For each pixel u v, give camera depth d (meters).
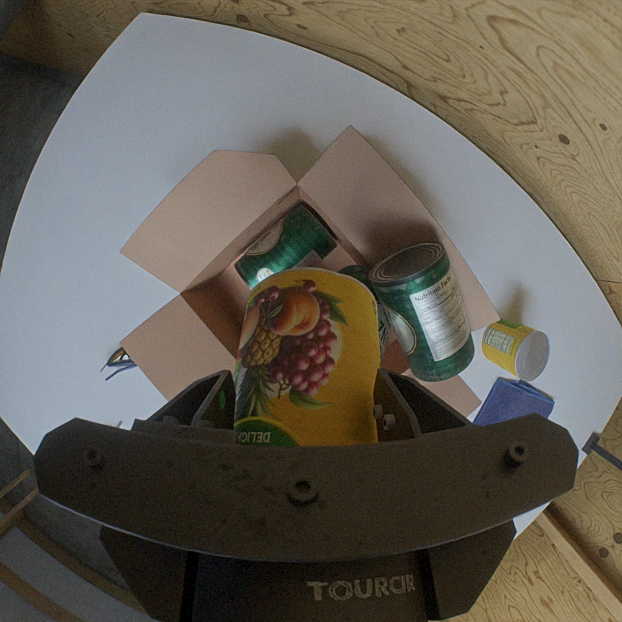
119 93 0.363
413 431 0.073
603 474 0.499
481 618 0.483
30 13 0.366
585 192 0.302
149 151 0.387
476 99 0.317
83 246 0.406
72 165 0.381
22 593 0.936
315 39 0.364
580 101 0.178
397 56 0.324
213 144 0.389
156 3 0.324
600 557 0.333
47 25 0.442
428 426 0.100
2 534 1.204
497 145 0.387
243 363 0.132
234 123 0.385
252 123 0.386
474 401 0.281
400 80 0.383
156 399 0.445
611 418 0.584
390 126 0.389
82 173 0.385
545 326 0.438
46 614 0.940
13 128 1.053
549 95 0.208
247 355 0.133
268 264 0.344
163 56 0.354
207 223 0.284
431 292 0.222
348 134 0.241
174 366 0.286
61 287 0.415
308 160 0.397
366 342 0.137
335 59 0.406
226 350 0.326
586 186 0.289
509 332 0.374
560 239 0.415
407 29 0.253
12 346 0.430
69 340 0.429
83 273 0.412
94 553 1.629
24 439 0.470
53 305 0.419
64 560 1.546
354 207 0.286
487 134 0.380
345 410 0.112
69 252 0.406
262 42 0.359
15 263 0.403
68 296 0.417
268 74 0.372
